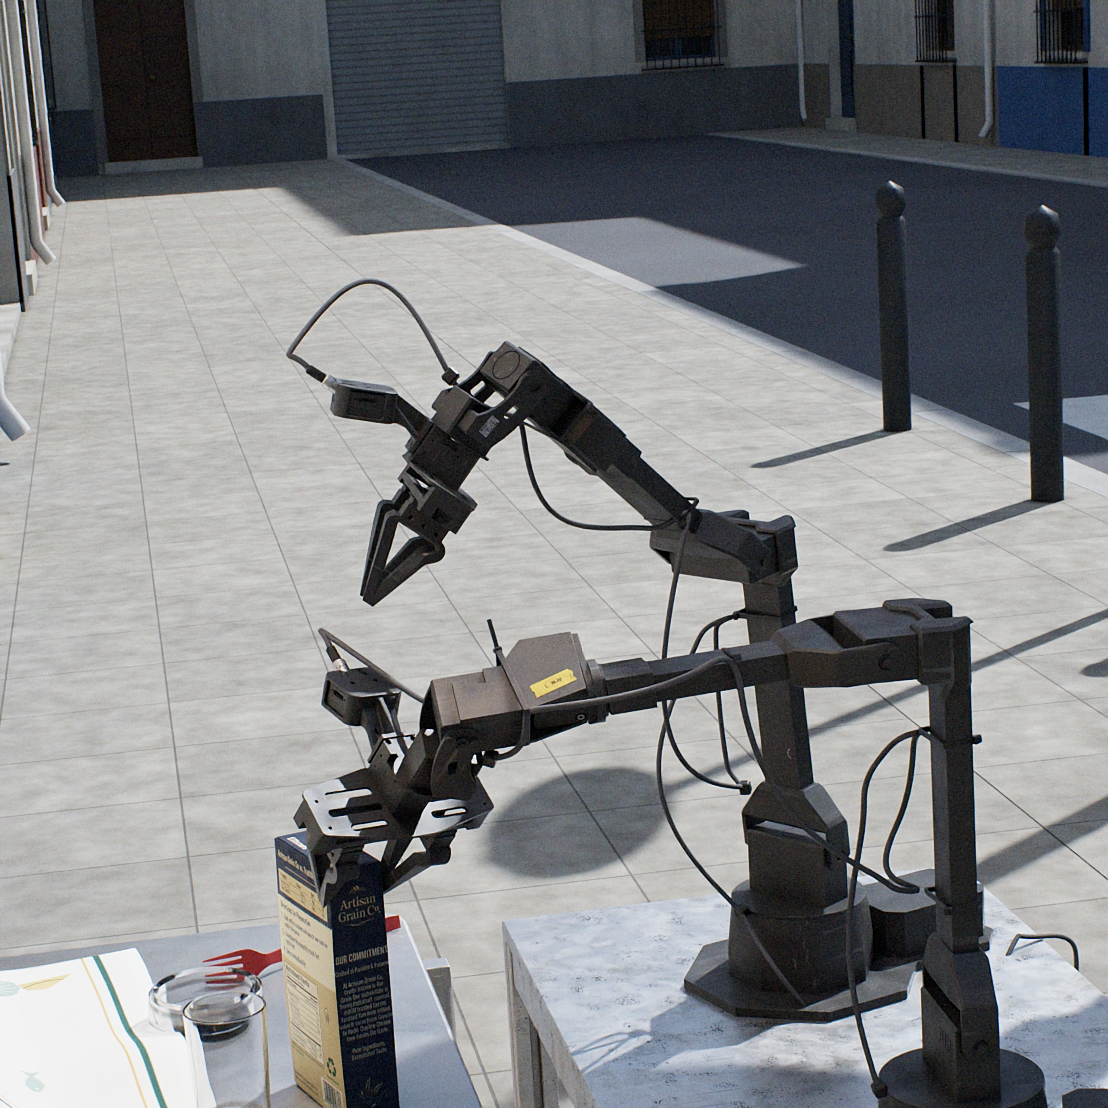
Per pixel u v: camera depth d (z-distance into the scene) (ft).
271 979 7.275
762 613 7.214
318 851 5.835
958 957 5.970
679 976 7.587
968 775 5.899
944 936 6.046
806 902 7.386
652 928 8.001
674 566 7.109
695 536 6.838
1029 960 7.545
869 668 5.703
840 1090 6.720
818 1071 6.848
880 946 7.581
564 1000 7.455
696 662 5.799
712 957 7.645
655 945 7.852
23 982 7.350
